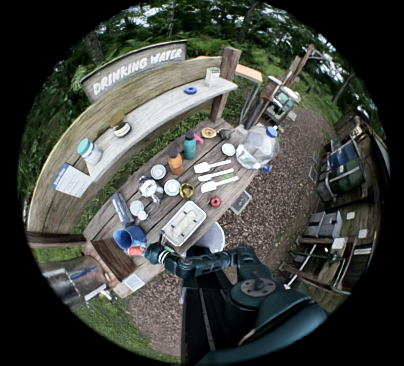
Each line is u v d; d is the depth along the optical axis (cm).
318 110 356.9
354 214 72.3
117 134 29.7
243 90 249.3
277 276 120.6
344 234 76.8
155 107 38.1
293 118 238.8
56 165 18.1
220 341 6.6
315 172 192.5
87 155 23.4
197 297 27.4
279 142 199.6
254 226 145.4
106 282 26.2
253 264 25.0
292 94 147.4
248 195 158.0
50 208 18.8
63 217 28.8
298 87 419.9
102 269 29.3
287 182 172.9
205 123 89.3
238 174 78.2
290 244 139.6
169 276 113.6
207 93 43.6
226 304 11.2
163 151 77.7
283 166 182.1
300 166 189.4
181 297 30.6
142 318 72.8
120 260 44.1
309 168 192.9
